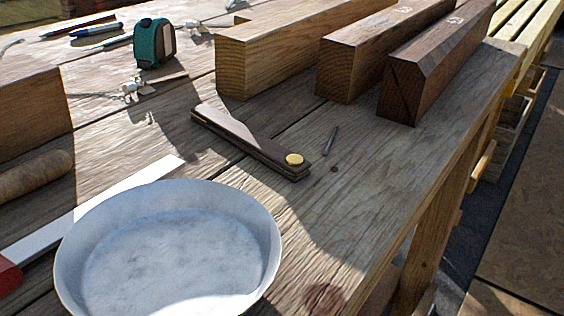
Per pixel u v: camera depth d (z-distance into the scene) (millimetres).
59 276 274
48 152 407
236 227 350
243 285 304
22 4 1736
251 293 298
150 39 615
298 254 351
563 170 2031
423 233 1031
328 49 558
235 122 492
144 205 352
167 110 539
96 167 433
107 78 607
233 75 560
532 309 1359
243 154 468
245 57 536
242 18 761
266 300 312
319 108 567
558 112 2546
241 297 295
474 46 746
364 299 358
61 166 405
